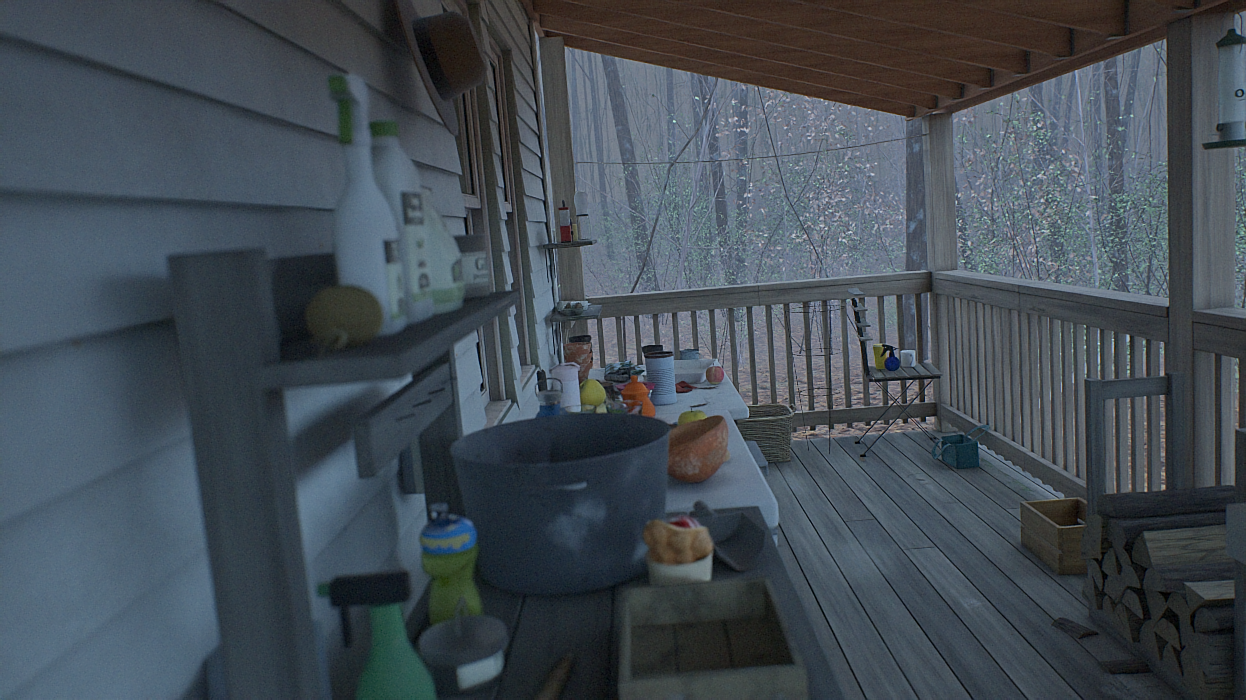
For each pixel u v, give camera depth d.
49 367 0.731
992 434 4.908
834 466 5.198
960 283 5.212
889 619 3.216
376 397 1.598
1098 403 2.985
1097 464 3.010
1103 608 2.930
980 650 2.942
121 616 0.803
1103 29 3.251
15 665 0.654
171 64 0.954
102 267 0.807
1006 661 2.860
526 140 4.388
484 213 3.277
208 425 0.812
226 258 0.794
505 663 1.161
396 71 1.938
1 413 0.668
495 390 3.377
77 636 0.724
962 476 4.817
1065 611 3.169
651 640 1.164
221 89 1.067
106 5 0.846
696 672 1.072
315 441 1.286
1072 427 4.127
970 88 4.735
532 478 1.307
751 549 1.431
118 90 0.864
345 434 1.411
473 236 1.461
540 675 1.108
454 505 1.639
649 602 1.205
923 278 5.714
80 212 0.789
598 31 5.214
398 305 1.003
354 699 1.382
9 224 0.696
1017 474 4.775
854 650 3.011
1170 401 2.995
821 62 4.842
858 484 4.822
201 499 0.820
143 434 0.845
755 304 5.732
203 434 0.813
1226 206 3.008
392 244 0.999
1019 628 3.071
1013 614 3.178
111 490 0.802
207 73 1.037
